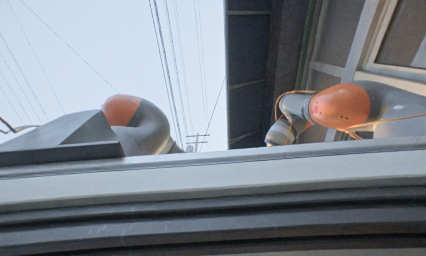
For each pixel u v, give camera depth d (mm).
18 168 225
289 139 883
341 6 1807
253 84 2243
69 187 169
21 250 135
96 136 320
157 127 536
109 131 365
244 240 140
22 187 175
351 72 1248
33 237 137
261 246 137
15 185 179
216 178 163
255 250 139
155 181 166
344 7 1811
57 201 159
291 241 137
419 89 868
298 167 167
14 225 154
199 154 219
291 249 139
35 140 258
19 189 173
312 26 1639
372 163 163
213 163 201
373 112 509
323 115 567
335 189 152
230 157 210
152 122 541
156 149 505
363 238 135
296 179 153
